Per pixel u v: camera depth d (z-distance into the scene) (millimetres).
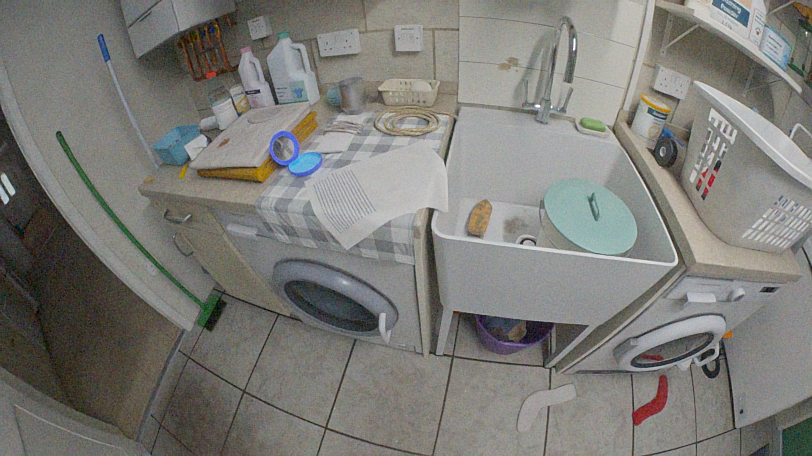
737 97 497
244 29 802
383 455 864
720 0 262
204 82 1007
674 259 434
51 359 762
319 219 517
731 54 412
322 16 754
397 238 509
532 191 947
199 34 747
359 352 1188
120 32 535
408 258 548
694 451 577
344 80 770
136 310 1273
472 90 864
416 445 894
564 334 1067
